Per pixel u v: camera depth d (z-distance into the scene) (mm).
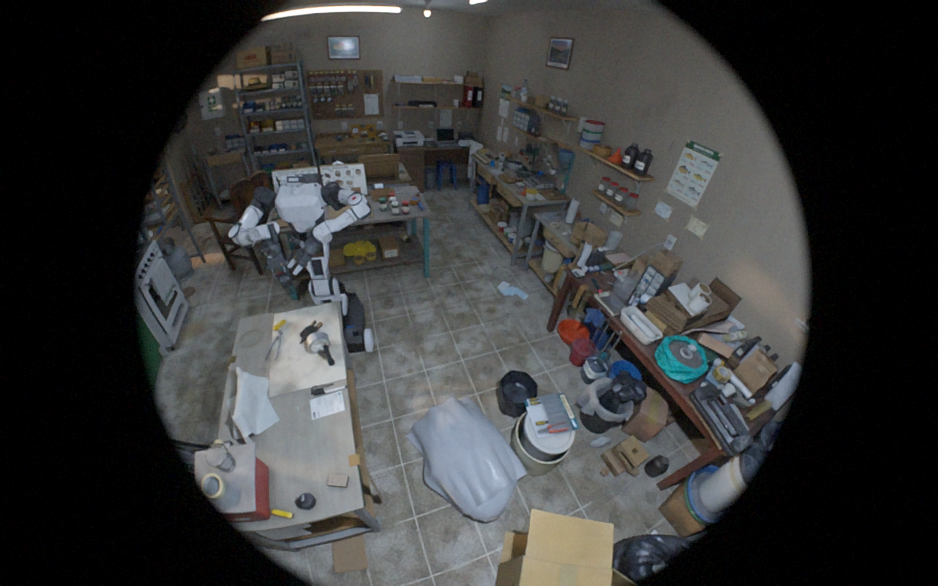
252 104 3643
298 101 3713
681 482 1853
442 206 4752
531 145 3482
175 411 1831
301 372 1415
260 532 996
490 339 2735
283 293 2923
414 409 2155
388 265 3098
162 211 2311
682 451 2034
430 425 1929
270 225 1406
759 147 1507
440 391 2287
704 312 1944
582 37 2621
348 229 3521
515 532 1605
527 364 2559
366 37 3779
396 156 3041
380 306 2923
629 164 2326
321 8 1956
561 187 3290
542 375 2487
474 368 2478
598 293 2206
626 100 2370
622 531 1618
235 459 894
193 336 2377
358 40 3757
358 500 1031
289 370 1414
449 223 4345
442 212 4592
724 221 1844
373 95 4303
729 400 1551
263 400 1272
